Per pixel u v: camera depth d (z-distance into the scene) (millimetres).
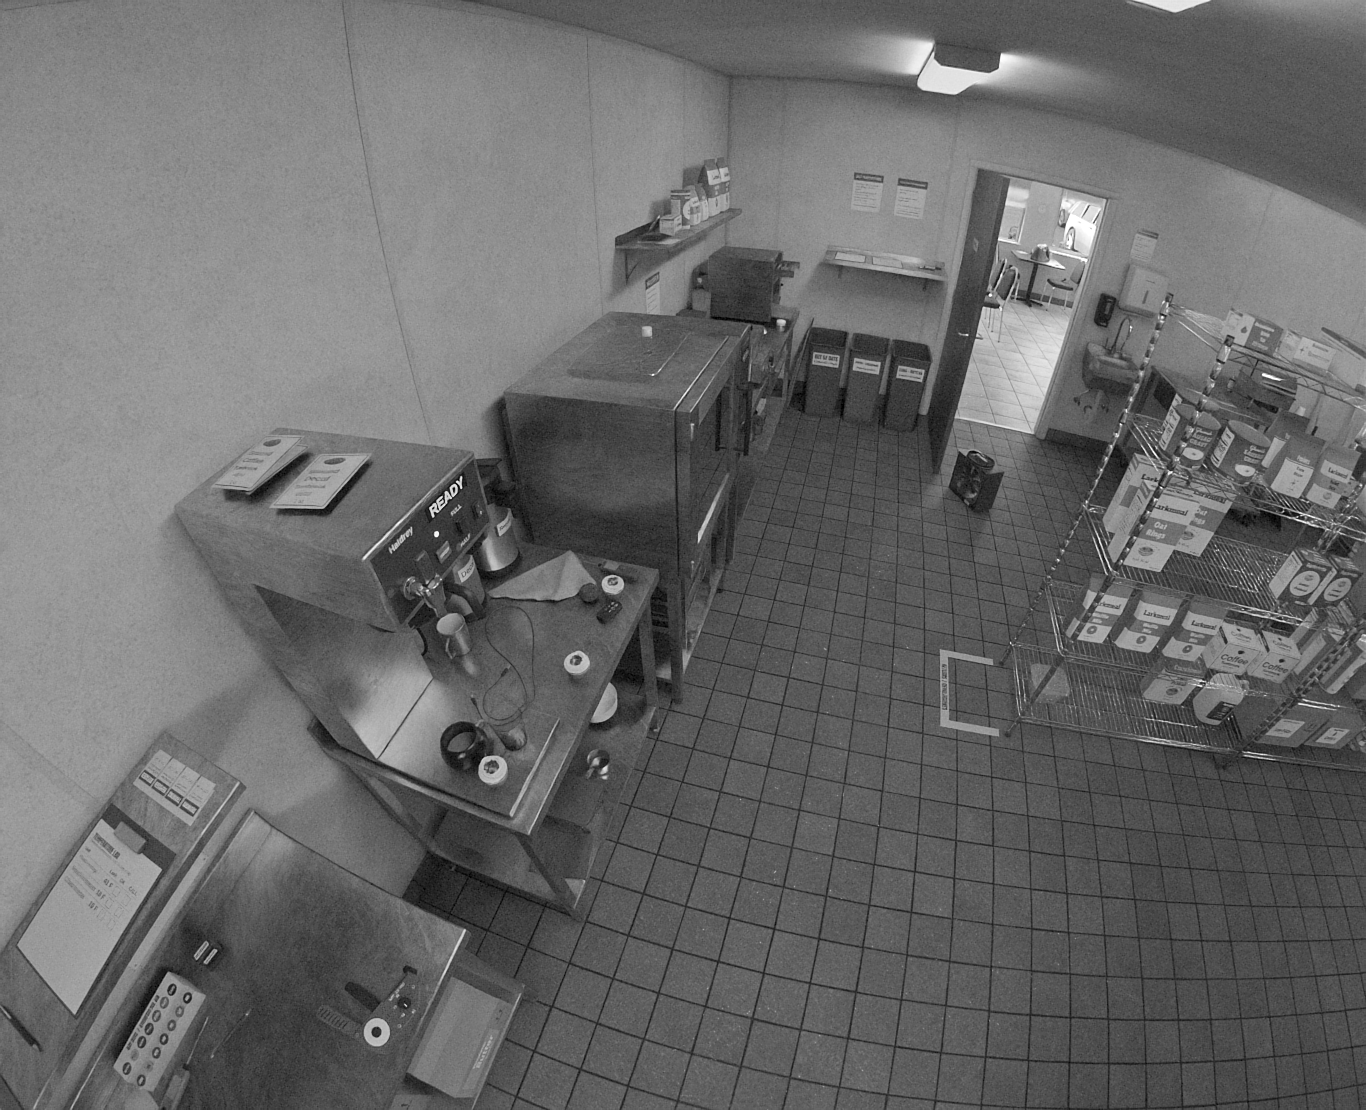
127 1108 552
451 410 1580
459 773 1204
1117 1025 1373
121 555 713
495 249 1574
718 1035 1483
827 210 3763
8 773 514
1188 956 1500
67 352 551
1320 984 1268
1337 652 1591
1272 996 1299
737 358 1955
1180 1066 1215
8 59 294
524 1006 1523
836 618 2851
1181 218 2944
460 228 1394
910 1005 1529
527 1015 1501
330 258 1016
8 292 434
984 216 2997
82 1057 538
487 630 1569
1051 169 3087
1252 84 870
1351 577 1416
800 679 2568
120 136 507
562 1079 1357
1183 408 1403
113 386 643
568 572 1737
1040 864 1865
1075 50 1189
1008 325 6870
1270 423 3036
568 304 2101
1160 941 1566
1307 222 2538
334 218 989
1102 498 3764
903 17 1263
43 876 552
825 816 2070
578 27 1561
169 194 629
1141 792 2049
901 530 3400
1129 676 2533
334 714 1093
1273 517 3641
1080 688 2301
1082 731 2307
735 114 3454
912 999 1544
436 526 789
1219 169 2621
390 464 818
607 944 1700
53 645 600
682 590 2245
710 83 2963
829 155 3494
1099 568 3165
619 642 1549
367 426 1268
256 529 699
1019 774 2167
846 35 1643
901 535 3362
